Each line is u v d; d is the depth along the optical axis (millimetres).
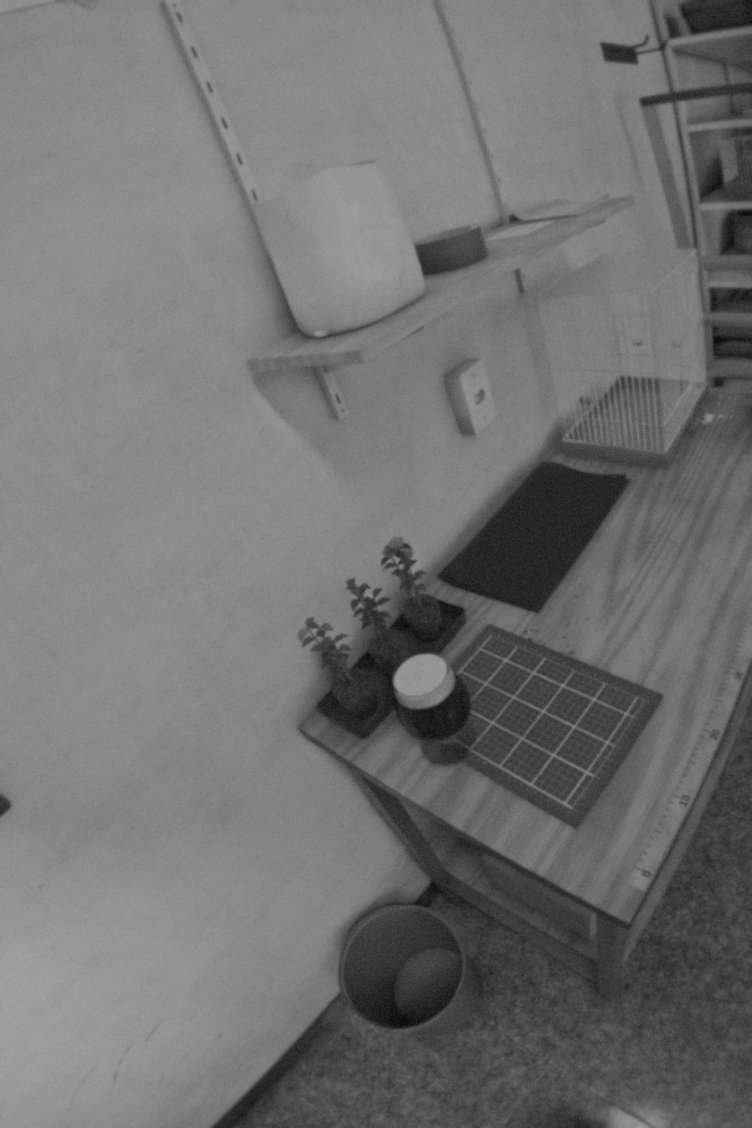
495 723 741
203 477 670
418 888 1331
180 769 738
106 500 587
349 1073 1080
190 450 648
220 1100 971
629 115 1265
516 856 592
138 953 740
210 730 762
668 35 1323
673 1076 856
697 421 1110
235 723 792
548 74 961
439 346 917
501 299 1010
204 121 533
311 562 828
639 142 1336
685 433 1106
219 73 521
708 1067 840
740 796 1296
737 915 1074
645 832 557
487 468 1098
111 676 637
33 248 456
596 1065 937
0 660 534
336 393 771
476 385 955
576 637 808
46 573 555
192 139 531
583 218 774
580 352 1160
